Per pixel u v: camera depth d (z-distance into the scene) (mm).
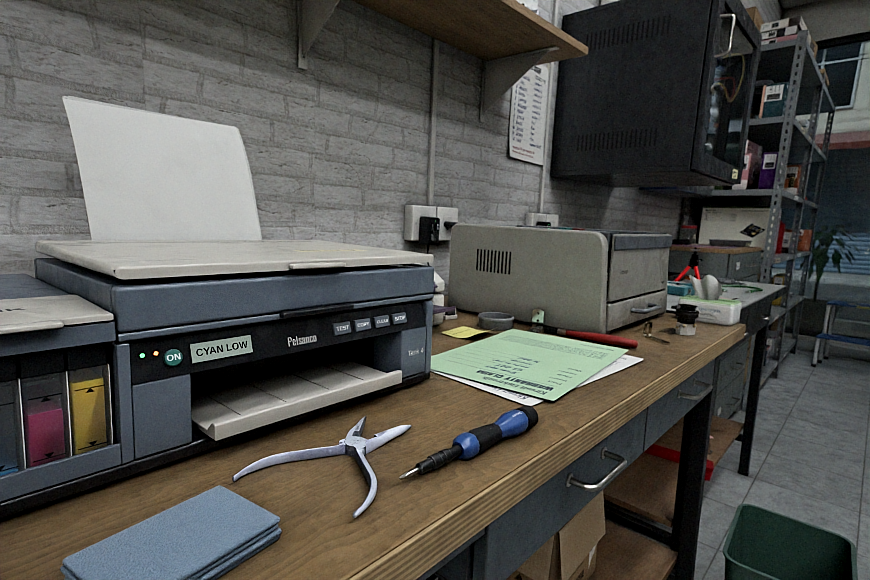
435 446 442
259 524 299
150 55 753
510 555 488
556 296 925
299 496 357
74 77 689
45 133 674
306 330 471
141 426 369
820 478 1995
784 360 3772
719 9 1323
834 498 1852
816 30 3912
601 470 645
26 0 646
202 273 388
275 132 915
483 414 520
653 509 1357
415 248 1232
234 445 431
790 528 1176
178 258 413
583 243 881
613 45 1499
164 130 661
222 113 840
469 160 1347
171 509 312
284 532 317
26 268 677
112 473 359
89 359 345
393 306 558
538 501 519
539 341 831
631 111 1479
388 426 481
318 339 480
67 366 337
